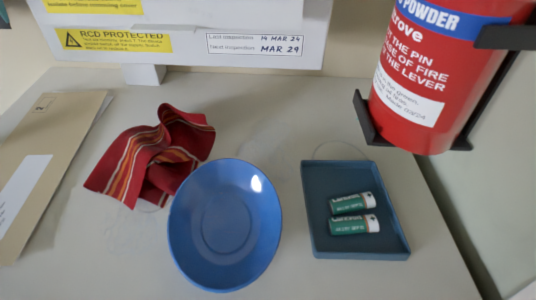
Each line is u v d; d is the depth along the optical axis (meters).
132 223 0.294
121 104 0.436
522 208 0.226
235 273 0.245
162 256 0.270
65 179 0.336
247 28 0.290
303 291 0.246
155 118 0.411
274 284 0.250
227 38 0.334
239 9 0.279
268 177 0.333
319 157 0.353
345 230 0.273
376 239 0.275
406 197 0.310
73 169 0.347
